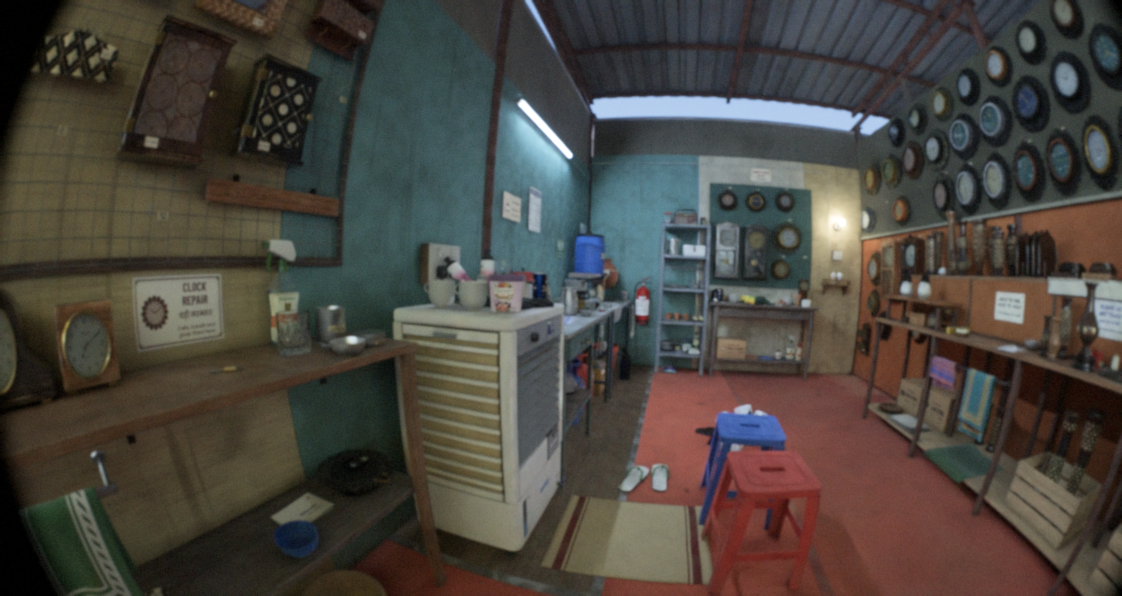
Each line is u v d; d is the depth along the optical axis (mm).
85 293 214
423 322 1067
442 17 1218
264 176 655
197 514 419
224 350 579
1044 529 414
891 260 2710
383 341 822
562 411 1623
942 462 1245
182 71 304
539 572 1049
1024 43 611
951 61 1874
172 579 240
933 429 1646
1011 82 887
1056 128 623
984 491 859
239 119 521
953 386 1264
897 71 2389
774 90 3410
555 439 1436
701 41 2872
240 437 599
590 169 4089
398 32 1003
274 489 673
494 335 1011
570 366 2344
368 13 839
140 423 214
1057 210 776
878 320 2197
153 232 378
